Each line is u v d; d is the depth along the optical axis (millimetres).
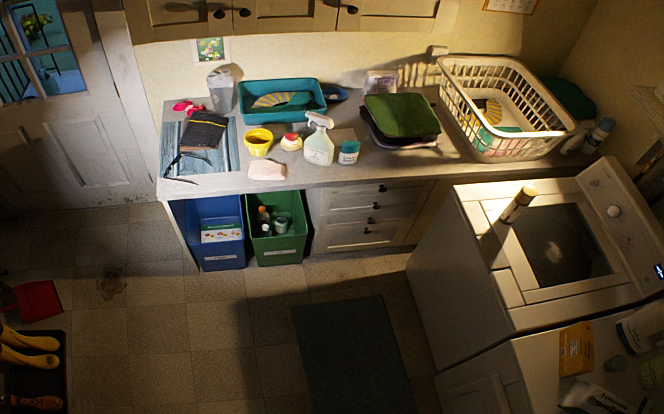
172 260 2382
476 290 1583
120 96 1790
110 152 2146
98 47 1543
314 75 1908
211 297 2267
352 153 1644
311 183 1644
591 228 1601
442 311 1918
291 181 1640
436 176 1728
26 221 2453
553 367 1246
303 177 1656
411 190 1871
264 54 1753
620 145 1746
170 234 2484
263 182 1629
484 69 1997
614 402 1052
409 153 1771
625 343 1271
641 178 1650
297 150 1734
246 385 1989
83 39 1488
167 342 2090
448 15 1335
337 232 2122
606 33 1645
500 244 1526
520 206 1464
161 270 2338
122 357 2012
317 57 1813
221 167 1660
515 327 1333
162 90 1832
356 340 2171
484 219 1593
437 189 1896
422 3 1288
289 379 2026
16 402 1628
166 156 1678
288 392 1983
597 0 1614
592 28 1721
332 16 1293
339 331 2196
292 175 1658
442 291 1900
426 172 1714
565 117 1666
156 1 1134
